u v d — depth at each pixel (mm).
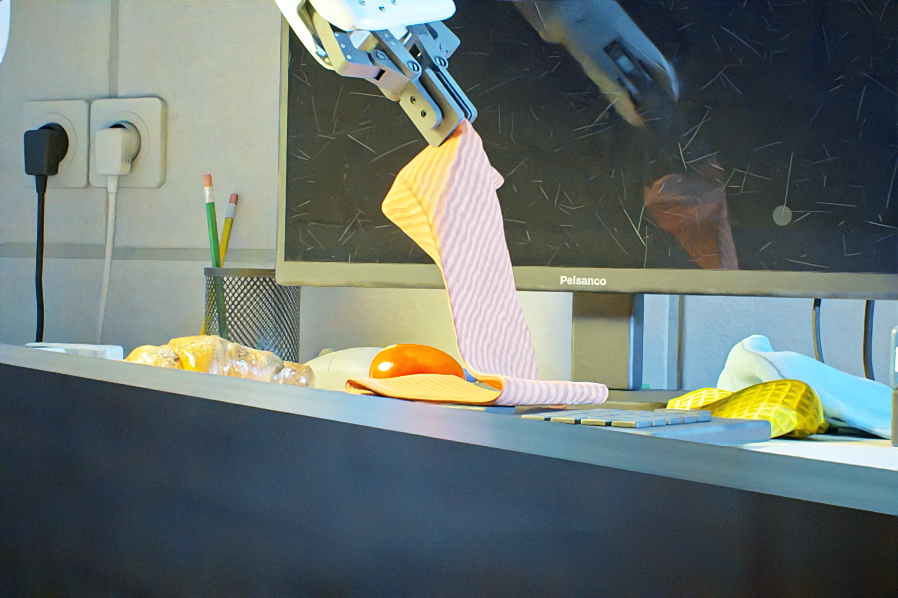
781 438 1392
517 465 170
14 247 2143
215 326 2023
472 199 1409
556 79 1643
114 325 2081
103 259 2088
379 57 1417
